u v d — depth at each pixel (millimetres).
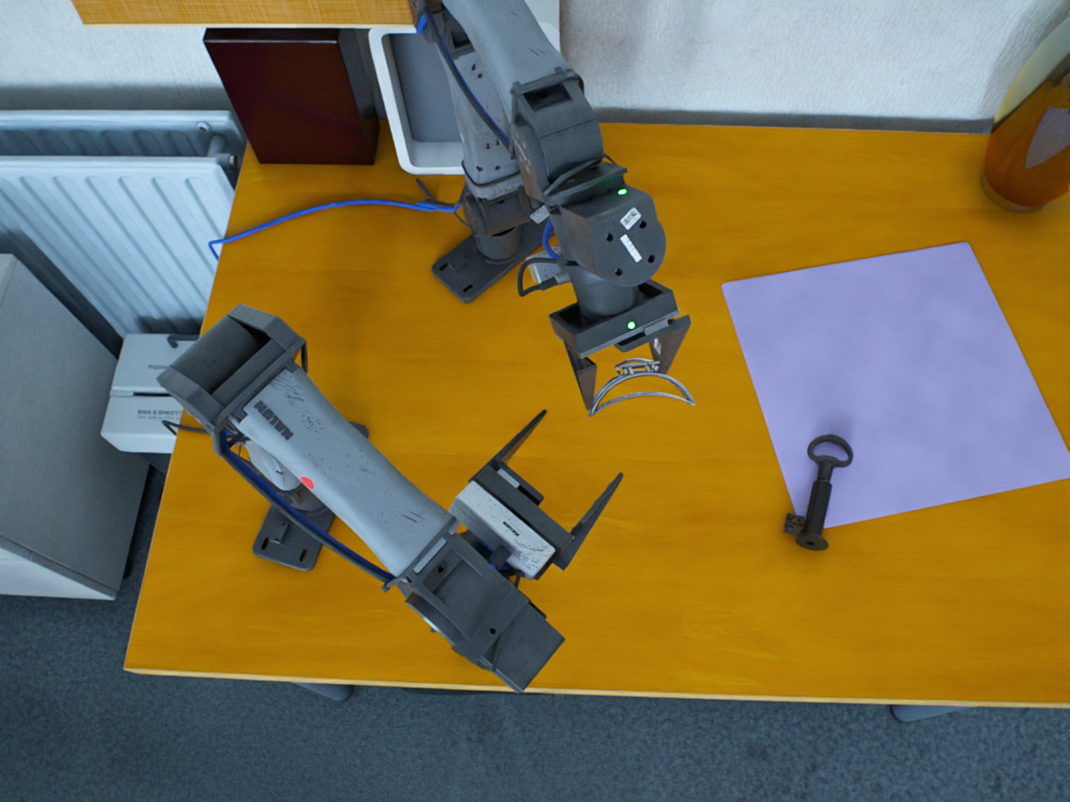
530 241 1152
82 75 1248
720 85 1225
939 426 1041
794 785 1545
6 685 1636
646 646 938
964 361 1078
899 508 998
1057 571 965
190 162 1175
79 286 1479
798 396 1060
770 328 1101
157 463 1605
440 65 1092
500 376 1079
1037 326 1099
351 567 980
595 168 711
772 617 949
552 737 1586
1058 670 919
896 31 1123
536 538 699
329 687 1471
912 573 967
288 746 1585
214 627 953
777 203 1186
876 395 1059
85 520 1524
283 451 596
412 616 956
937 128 1281
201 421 636
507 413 1058
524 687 685
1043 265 1138
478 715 1604
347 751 1580
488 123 739
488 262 1137
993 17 1093
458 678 927
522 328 1108
